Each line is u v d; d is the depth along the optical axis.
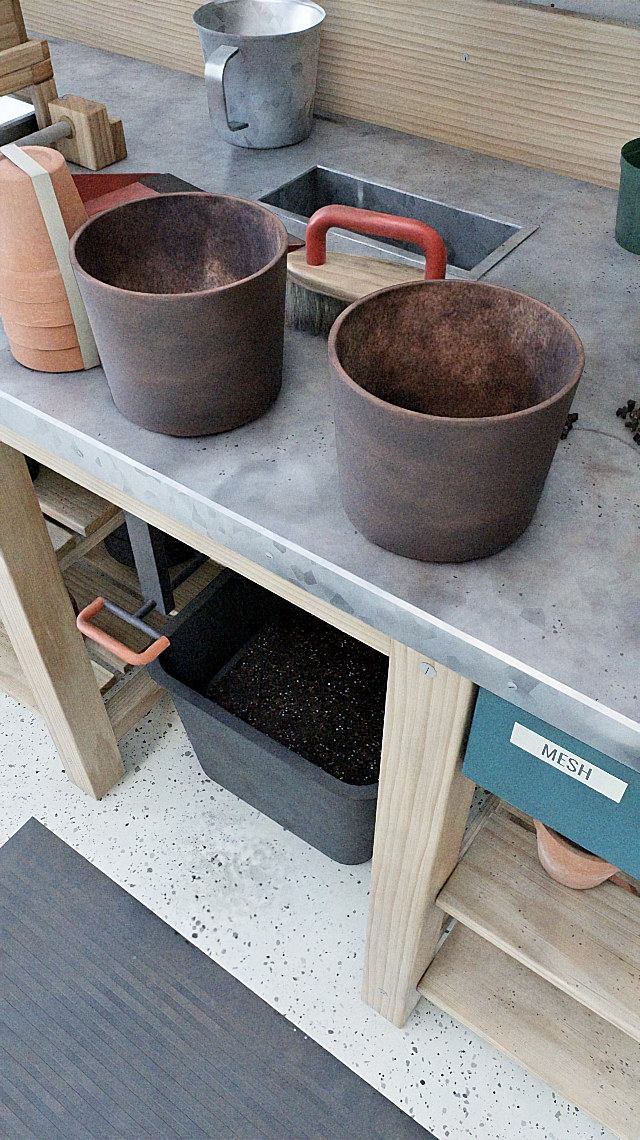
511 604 0.598
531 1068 1.091
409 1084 1.203
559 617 0.590
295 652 1.522
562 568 0.620
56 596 1.167
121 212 0.715
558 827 0.689
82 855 1.427
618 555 0.628
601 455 0.702
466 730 0.699
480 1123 1.172
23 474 1.023
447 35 1.031
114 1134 1.161
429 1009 1.268
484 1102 1.188
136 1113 1.178
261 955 1.320
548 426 0.551
